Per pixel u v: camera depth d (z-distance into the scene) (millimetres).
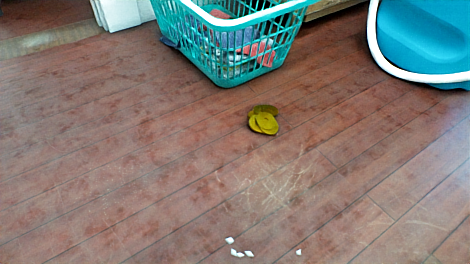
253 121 802
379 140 793
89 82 931
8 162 717
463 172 728
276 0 1113
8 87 905
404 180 708
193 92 910
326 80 966
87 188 673
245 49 920
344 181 702
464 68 868
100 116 830
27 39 1084
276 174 711
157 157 737
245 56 919
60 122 811
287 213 642
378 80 972
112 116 831
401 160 749
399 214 647
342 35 1165
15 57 1013
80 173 700
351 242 602
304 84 949
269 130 792
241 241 598
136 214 633
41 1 1305
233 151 756
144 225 617
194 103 876
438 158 756
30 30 1136
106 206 644
